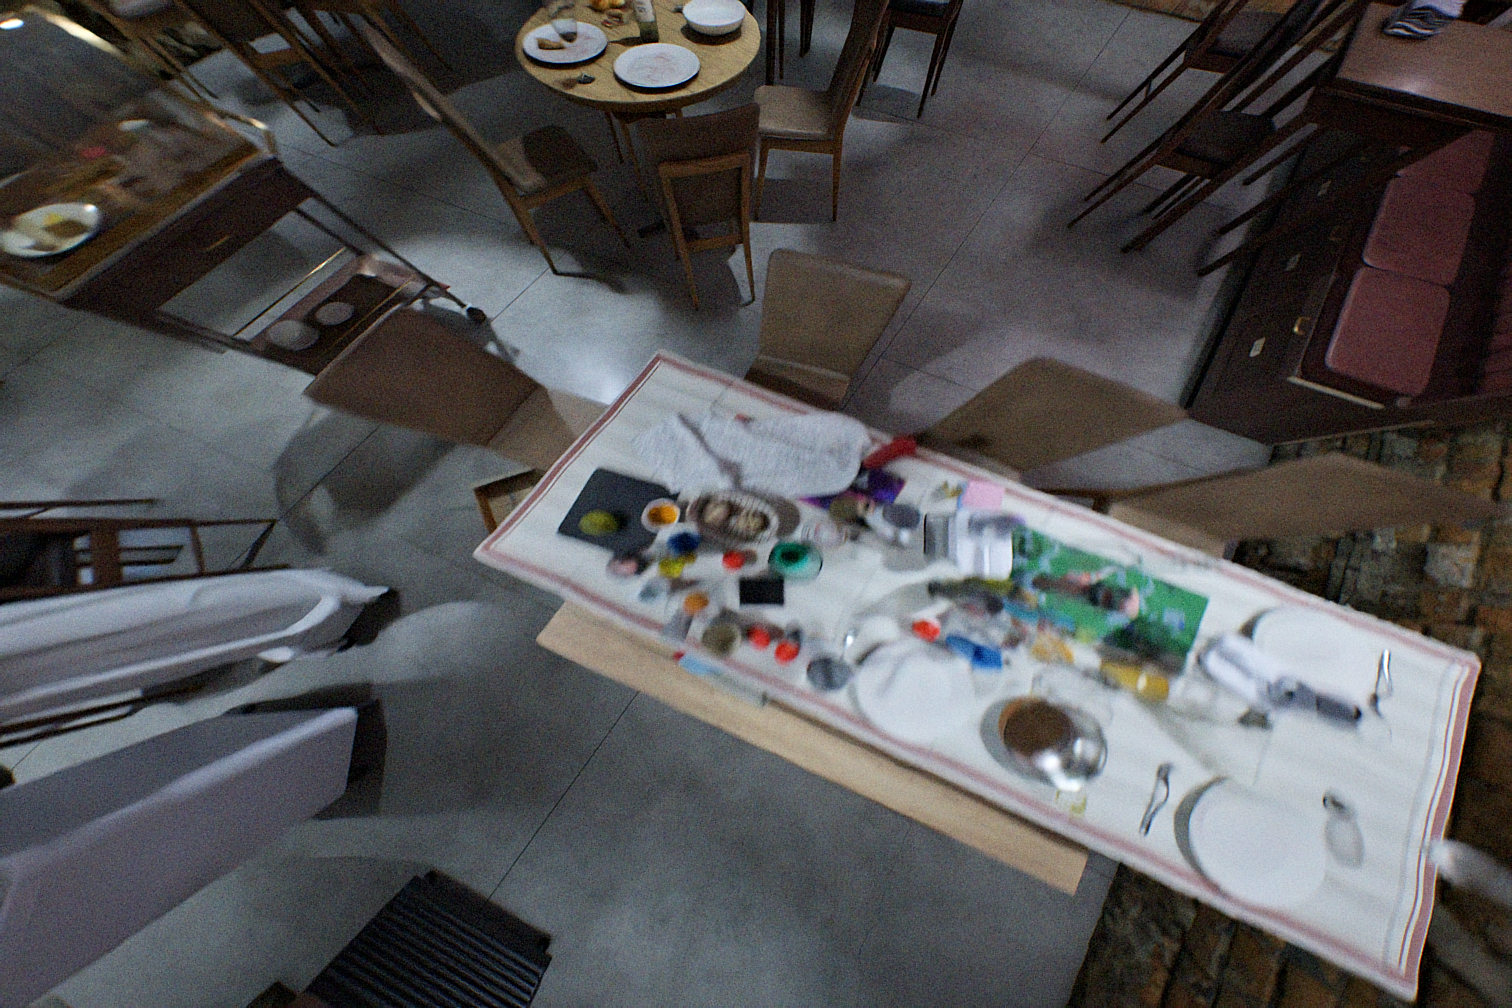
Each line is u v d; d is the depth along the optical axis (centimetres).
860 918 115.9
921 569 72.7
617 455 79.3
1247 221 190.0
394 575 144.4
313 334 137.2
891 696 66.1
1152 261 183.4
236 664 136.2
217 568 145.5
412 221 192.3
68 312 178.0
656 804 124.1
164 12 176.2
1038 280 180.7
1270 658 54.7
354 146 207.1
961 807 86.8
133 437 160.5
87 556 146.9
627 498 76.5
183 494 153.6
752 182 122.5
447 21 236.5
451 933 106.3
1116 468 154.9
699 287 180.4
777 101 150.2
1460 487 114.1
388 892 118.1
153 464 157.1
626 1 121.8
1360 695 64.5
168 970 113.2
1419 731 65.0
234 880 119.1
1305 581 125.1
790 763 127.1
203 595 101.9
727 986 111.7
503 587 143.1
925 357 169.5
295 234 190.3
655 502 70.8
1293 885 58.1
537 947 110.5
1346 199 136.9
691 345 171.7
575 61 111.3
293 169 202.6
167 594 97.4
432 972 98.0
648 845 121.1
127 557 146.7
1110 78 219.5
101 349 172.4
